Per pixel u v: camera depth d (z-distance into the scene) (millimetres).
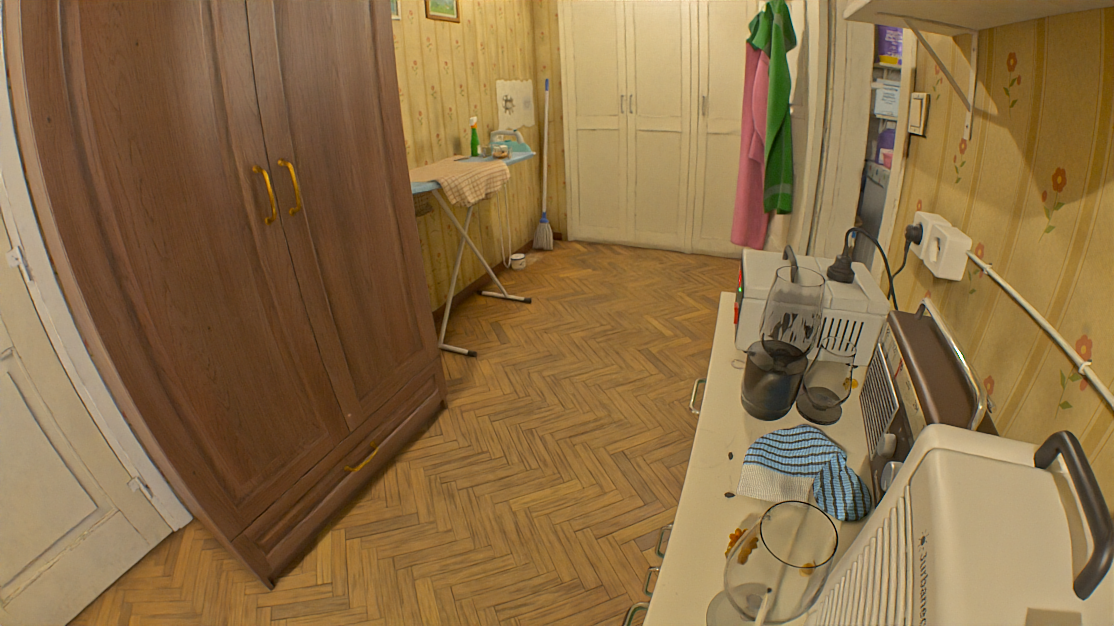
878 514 209
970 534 117
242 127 801
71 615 659
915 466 182
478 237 2776
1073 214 233
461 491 1370
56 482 728
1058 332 251
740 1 2323
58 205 471
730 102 2651
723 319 759
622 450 1508
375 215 1244
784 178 1687
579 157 3290
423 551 1151
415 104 2036
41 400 712
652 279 2841
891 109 2098
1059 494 111
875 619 152
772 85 1557
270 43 807
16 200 609
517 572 1087
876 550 191
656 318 2369
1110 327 177
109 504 890
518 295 2730
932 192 583
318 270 1078
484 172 1907
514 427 1655
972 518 123
